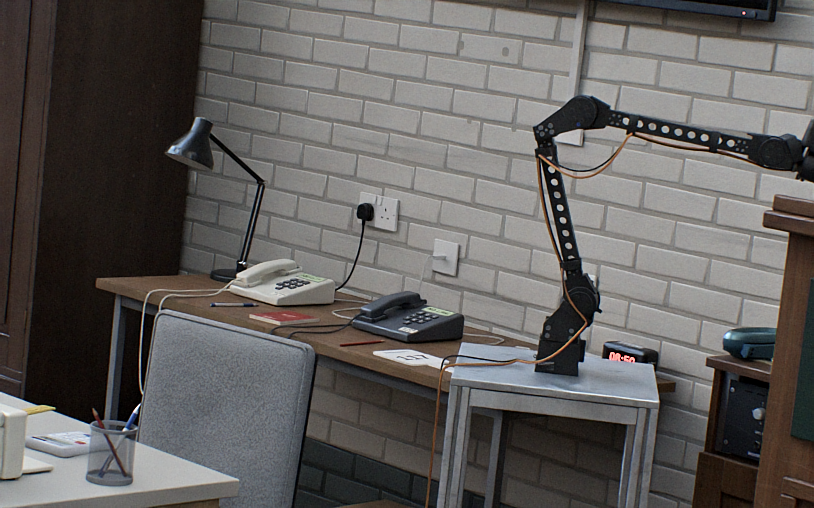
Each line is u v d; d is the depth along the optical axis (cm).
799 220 379.2
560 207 581.8
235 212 671.3
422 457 618.7
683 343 555.1
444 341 574.6
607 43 569.8
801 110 529.4
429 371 532.5
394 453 626.3
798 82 529.5
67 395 665.8
